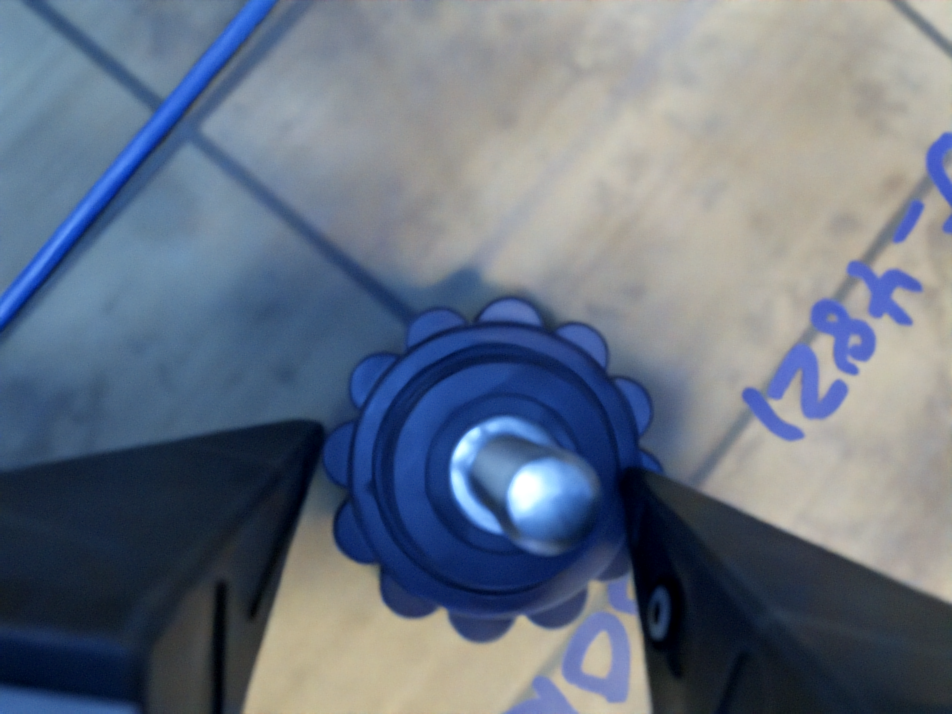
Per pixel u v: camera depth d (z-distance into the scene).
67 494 0.058
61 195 0.117
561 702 0.119
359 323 0.120
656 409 0.124
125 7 0.119
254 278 0.119
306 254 0.120
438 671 0.119
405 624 0.119
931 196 0.131
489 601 0.105
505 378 0.099
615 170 0.126
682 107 0.127
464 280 0.122
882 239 0.129
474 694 0.119
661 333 0.125
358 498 0.104
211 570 0.052
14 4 0.117
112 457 0.069
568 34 0.126
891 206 0.130
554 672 0.120
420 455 0.097
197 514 0.058
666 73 0.127
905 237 0.129
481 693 0.119
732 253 0.127
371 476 0.104
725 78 0.128
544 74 0.125
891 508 0.127
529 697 0.120
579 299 0.124
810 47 0.130
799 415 0.127
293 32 0.121
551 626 0.106
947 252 0.131
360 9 0.123
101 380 0.116
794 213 0.128
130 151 0.115
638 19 0.127
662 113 0.127
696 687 0.066
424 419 0.097
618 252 0.125
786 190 0.128
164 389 0.117
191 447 0.077
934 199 0.131
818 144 0.129
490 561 0.097
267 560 0.077
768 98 0.129
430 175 0.122
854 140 0.130
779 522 0.125
